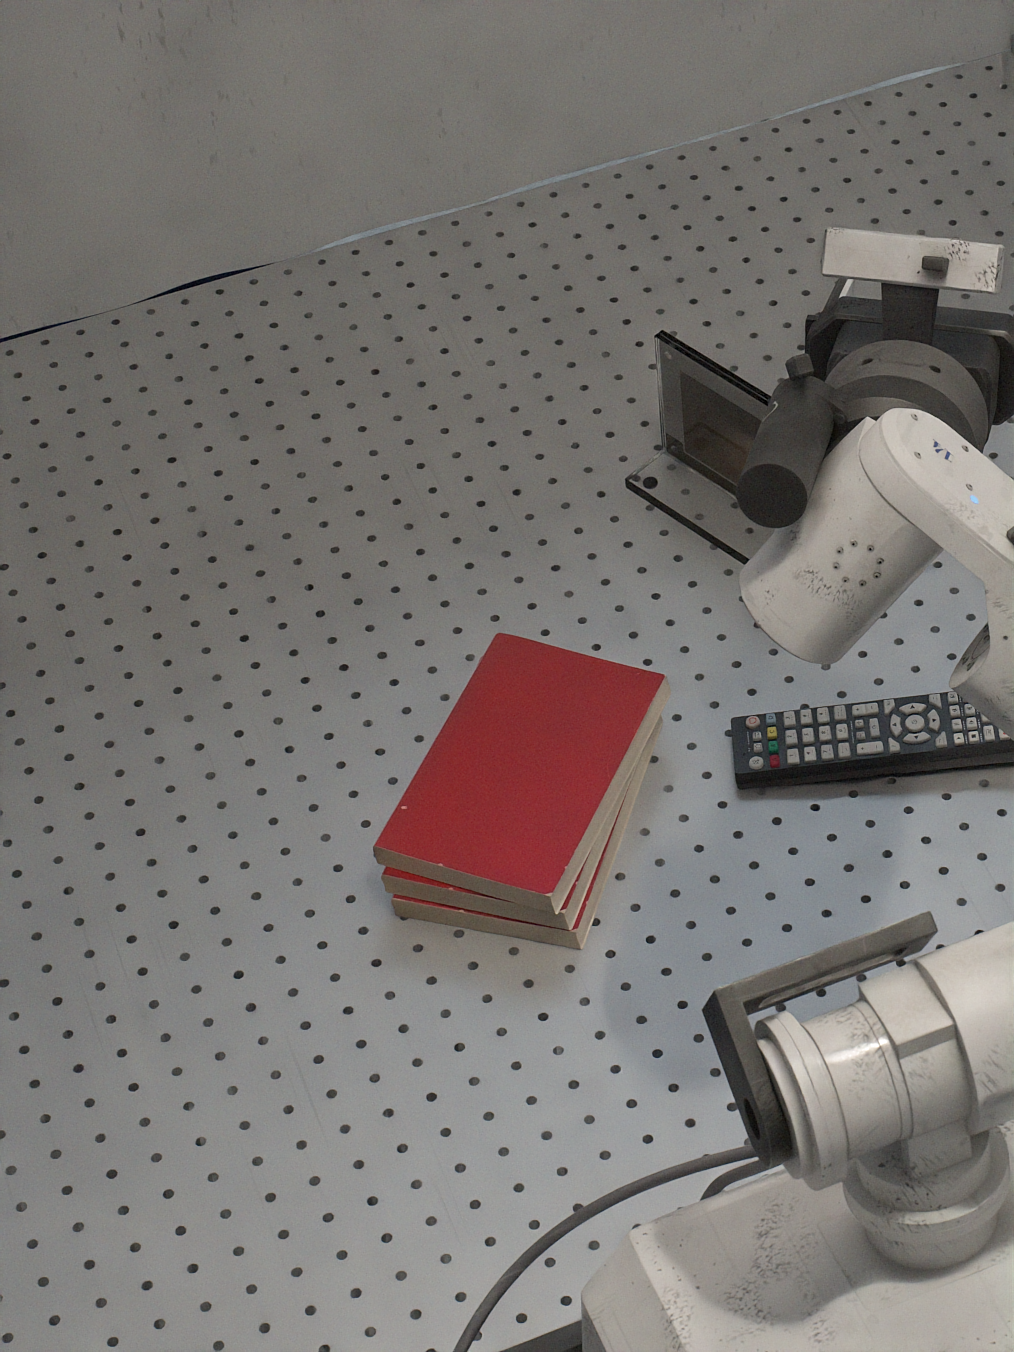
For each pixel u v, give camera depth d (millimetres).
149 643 2195
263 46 2354
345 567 2242
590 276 2453
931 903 2025
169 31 2319
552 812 2022
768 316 2417
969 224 2488
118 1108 1928
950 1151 1251
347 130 2433
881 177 2530
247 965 2001
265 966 2001
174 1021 1973
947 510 1593
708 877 2043
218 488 2299
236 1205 1879
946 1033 1225
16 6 2253
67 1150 1908
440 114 2455
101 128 2341
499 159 2504
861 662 2170
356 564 2243
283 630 2201
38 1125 1921
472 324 2417
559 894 1985
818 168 2539
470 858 1997
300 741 2130
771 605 1634
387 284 2451
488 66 2448
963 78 2617
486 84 2457
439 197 2502
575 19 2456
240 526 2272
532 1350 1821
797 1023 1226
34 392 2374
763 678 2161
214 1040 1962
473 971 1995
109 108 2335
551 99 2493
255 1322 1825
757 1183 1315
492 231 2493
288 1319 1826
